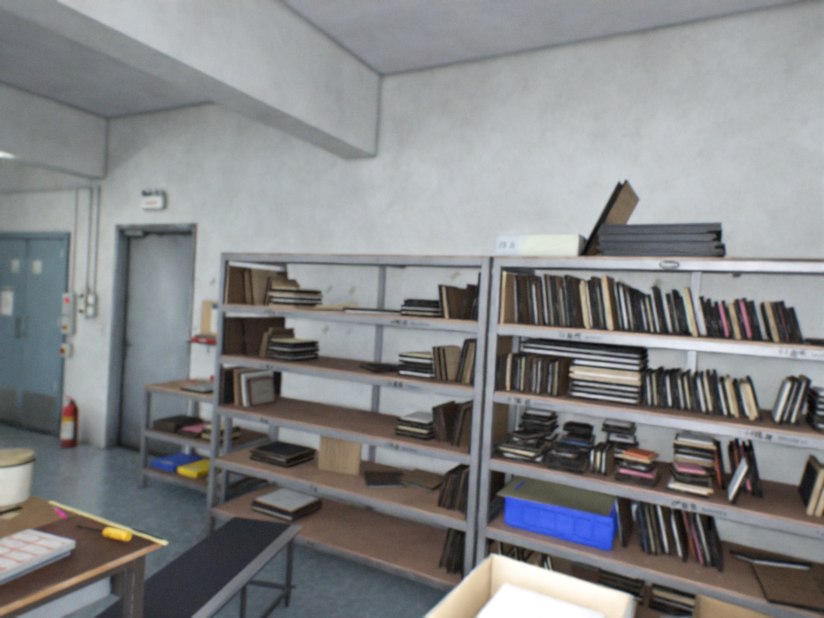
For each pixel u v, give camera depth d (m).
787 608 2.178
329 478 3.331
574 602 0.986
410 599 2.972
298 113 3.255
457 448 2.897
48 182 5.880
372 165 4.024
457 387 2.825
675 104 3.105
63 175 5.761
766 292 2.896
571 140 3.365
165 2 2.467
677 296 2.517
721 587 2.287
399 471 3.458
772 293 2.884
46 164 5.001
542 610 0.923
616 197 2.597
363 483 3.274
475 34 3.325
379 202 3.993
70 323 5.600
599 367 2.614
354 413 3.626
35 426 5.909
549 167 3.424
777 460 2.868
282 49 3.113
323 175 4.228
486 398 2.751
